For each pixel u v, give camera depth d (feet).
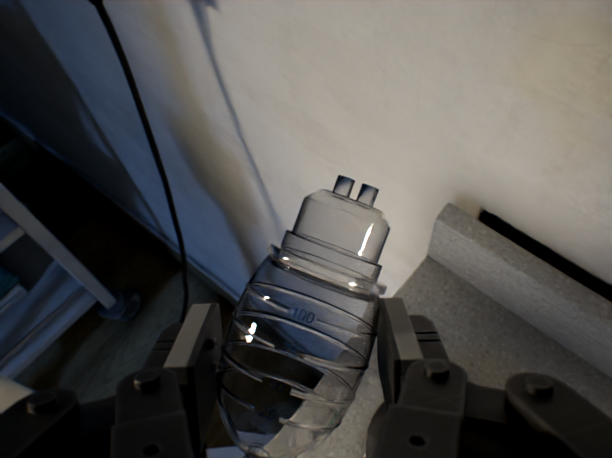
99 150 3.876
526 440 0.392
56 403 0.405
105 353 4.587
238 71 1.745
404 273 2.018
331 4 1.244
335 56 1.366
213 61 1.809
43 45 2.924
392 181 1.610
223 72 1.817
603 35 0.893
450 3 1.033
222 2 1.528
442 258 1.504
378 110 1.407
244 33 1.565
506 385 0.404
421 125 1.338
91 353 4.595
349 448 1.357
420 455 0.315
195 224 3.617
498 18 0.990
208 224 3.394
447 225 1.368
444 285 1.513
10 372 3.890
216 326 0.546
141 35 2.034
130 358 4.556
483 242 1.343
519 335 1.446
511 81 1.069
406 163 1.496
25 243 4.295
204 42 1.757
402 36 1.170
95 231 5.061
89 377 4.515
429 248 1.511
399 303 0.537
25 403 0.408
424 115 1.304
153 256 4.922
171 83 2.172
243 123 1.999
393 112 1.373
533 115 1.094
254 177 2.313
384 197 1.709
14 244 4.297
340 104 1.500
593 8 0.873
